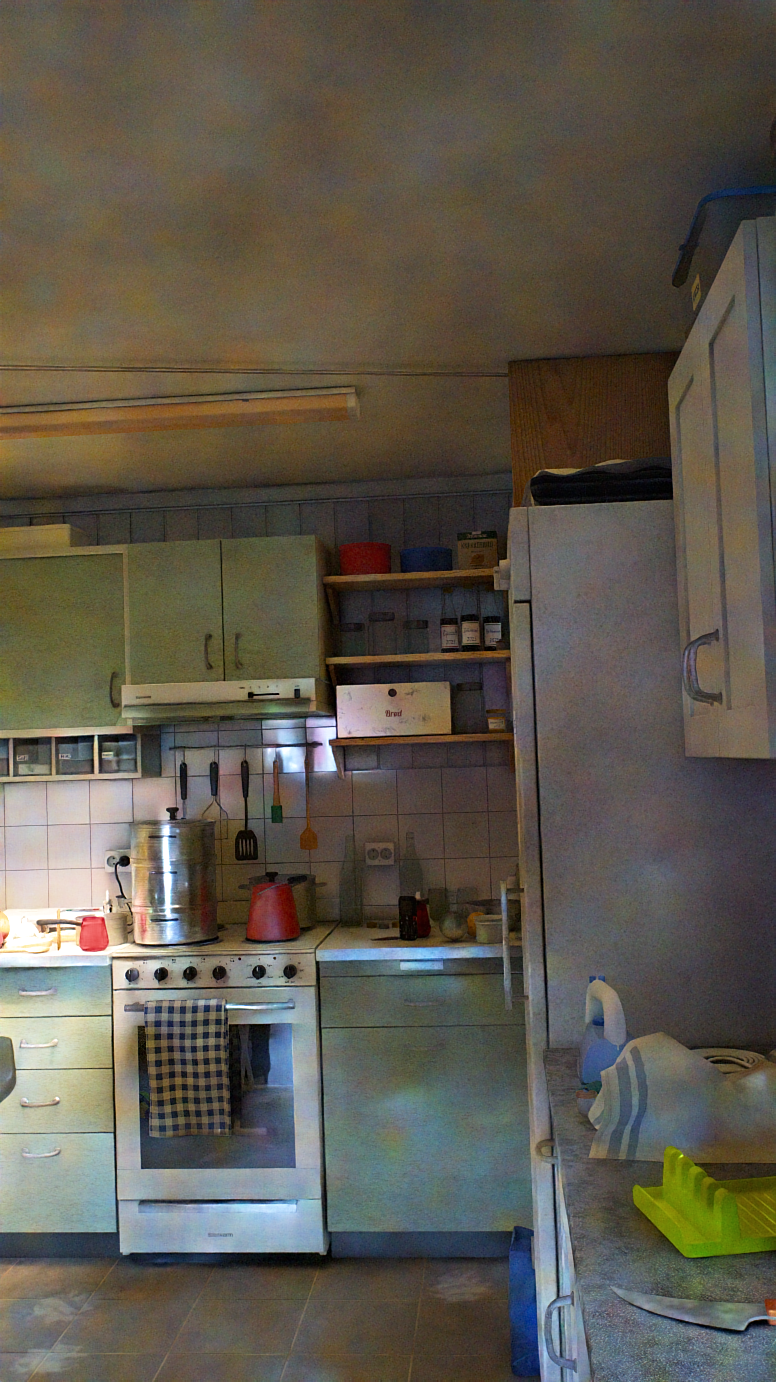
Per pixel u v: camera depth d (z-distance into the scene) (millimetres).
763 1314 1158
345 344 2786
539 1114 2262
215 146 1869
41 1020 3604
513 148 1907
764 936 2243
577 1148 1685
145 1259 3591
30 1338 3135
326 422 3428
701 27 1602
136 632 3887
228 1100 3448
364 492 4181
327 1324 3155
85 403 3152
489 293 2506
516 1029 3487
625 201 2105
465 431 3576
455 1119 3489
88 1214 3563
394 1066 3511
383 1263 3522
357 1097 3515
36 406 3162
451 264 2351
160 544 3895
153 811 4189
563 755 2290
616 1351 1114
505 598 4020
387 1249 3564
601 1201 1484
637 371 2918
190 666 3866
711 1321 1152
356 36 1596
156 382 3016
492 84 1722
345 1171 3507
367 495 4184
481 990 3501
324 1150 3564
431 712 3904
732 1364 1084
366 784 4132
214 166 1931
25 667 3938
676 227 2218
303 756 4155
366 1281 3406
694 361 1995
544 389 2935
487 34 1601
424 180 2003
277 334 2705
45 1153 3582
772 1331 1142
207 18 1546
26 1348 3081
